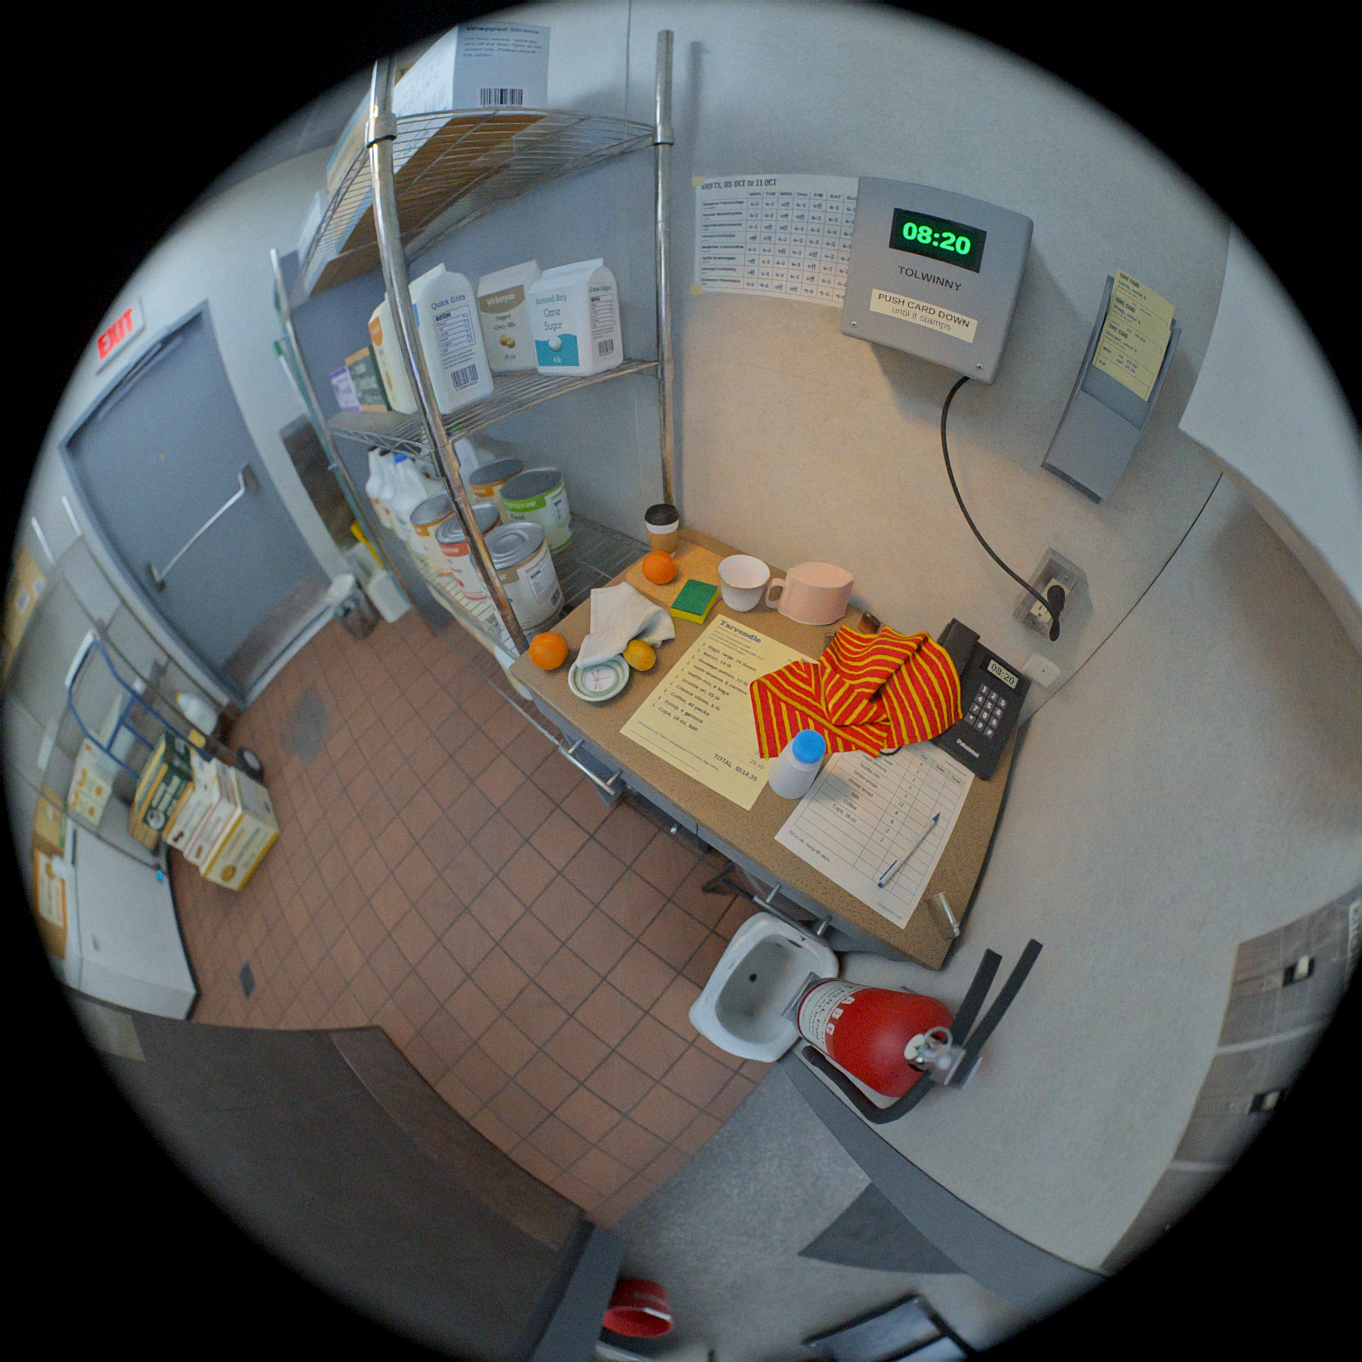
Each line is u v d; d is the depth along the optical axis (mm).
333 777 1254
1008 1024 246
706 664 655
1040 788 482
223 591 1109
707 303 474
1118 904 210
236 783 931
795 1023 490
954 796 531
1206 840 135
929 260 213
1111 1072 96
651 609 659
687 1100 776
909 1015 275
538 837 1209
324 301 462
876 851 491
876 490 574
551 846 1195
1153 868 187
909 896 454
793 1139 688
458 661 1596
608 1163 628
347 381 598
